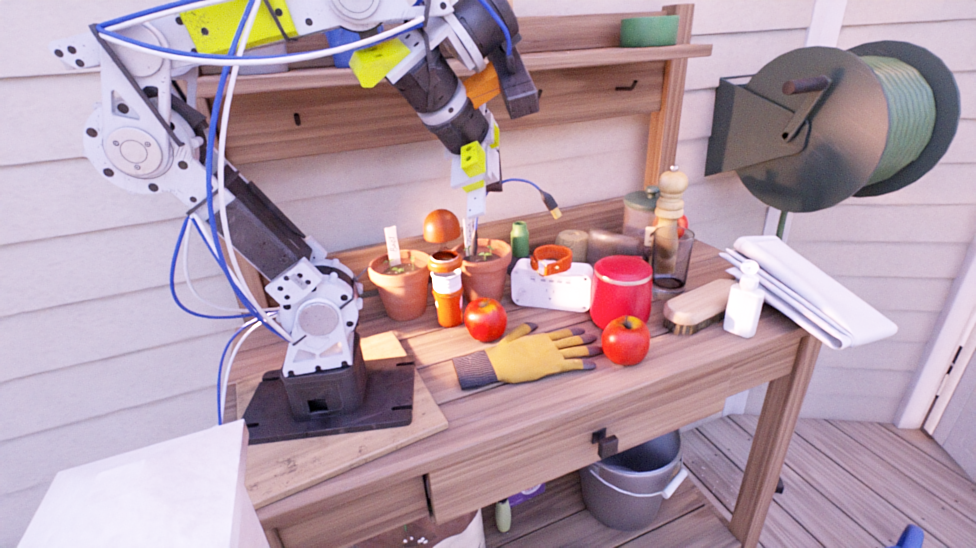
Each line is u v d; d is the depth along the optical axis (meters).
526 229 0.886
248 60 0.320
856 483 1.389
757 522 0.979
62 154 0.676
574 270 0.760
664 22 0.780
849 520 1.287
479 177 0.495
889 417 1.580
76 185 0.700
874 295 1.401
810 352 0.786
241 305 0.787
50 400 0.802
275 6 0.384
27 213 0.689
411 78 0.434
